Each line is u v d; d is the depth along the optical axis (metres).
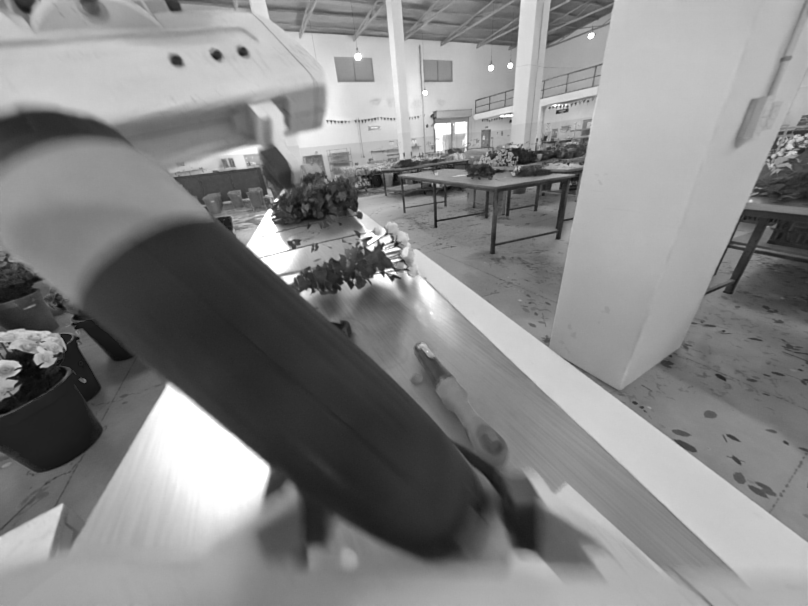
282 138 0.155
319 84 0.173
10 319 2.431
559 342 1.663
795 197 1.341
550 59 21.168
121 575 0.057
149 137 0.143
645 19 0.947
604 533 0.075
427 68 18.308
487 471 0.130
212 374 0.060
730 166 1.033
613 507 0.295
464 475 0.090
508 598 0.052
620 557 0.068
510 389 0.450
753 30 0.771
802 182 1.461
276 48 0.170
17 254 0.061
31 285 2.576
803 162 1.406
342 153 17.173
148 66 0.136
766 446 1.118
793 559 0.244
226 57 0.155
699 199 1.011
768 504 0.950
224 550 0.071
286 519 0.087
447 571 0.059
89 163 0.062
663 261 1.104
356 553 0.282
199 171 14.813
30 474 1.328
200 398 0.063
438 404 0.438
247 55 0.159
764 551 0.251
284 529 0.086
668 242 1.072
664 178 1.028
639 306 1.227
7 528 1.119
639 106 1.030
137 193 0.064
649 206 1.092
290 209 1.841
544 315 2.104
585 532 0.075
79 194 0.059
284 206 1.989
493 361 0.511
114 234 0.059
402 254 0.775
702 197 1.017
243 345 0.062
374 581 0.056
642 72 0.994
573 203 5.353
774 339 1.643
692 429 1.214
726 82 0.835
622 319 1.306
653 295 1.170
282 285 0.076
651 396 1.384
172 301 0.060
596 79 18.988
